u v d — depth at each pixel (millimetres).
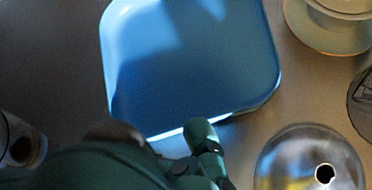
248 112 264
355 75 280
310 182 196
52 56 278
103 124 71
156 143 275
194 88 275
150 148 95
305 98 278
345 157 240
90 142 65
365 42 267
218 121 276
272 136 276
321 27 258
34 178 58
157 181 72
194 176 101
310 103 278
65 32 279
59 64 277
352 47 267
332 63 280
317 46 265
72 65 277
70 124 275
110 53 267
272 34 254
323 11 208
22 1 280
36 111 275
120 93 271
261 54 277
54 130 274
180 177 102
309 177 195
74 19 279
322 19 243
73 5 280
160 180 74
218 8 279
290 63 279
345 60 280
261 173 248
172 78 275
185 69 276
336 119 278
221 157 182
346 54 259
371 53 281
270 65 275
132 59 276
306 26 270
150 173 71
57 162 59
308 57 280
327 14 208
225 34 278
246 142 276
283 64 279
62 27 279
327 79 279
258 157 271
